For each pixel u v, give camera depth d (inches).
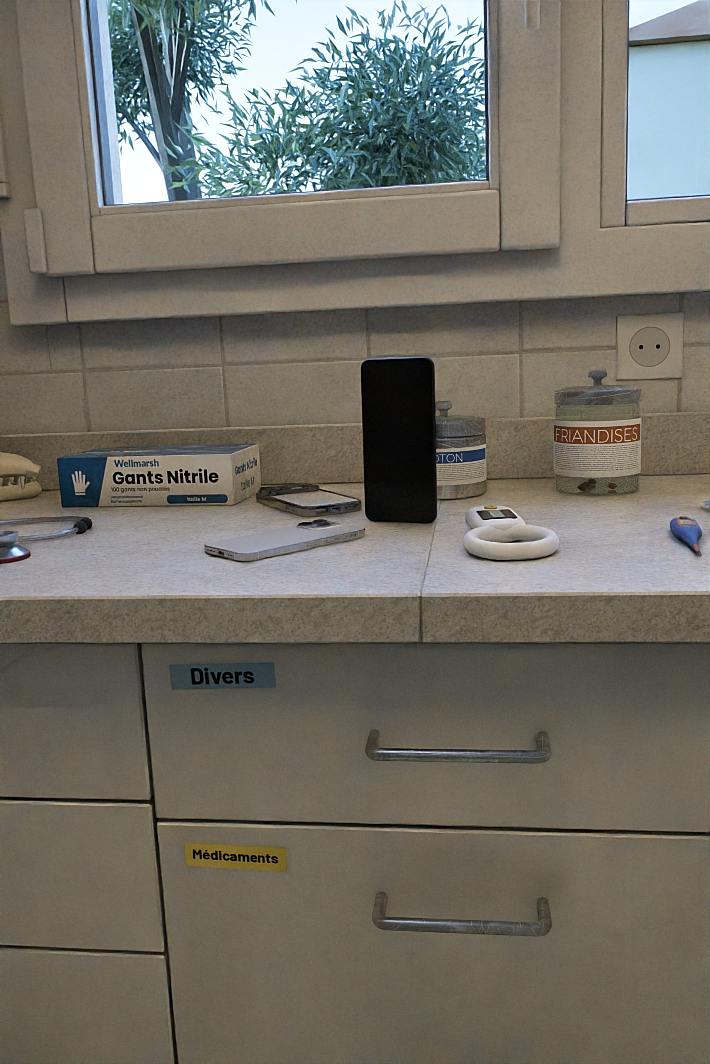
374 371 36.83
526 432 47.89
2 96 47.52
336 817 29.15
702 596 25.54
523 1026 29.73
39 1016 32.10
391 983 30.05
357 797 28.93
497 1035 29.92
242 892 30.11
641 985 28.91
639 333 46.58
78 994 31.71
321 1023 30.68
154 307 48.62
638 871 28.19
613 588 26.26
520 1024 29.73
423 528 36.24
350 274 46.99
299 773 29.02
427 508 36.93
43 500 48.19
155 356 50.14
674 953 28.56
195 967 30.90
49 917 31.26
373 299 47.08
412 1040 30.36
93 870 30.68
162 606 27.68
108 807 30.14
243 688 28.66
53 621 28.24
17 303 49.54
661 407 47.23
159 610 27.72
